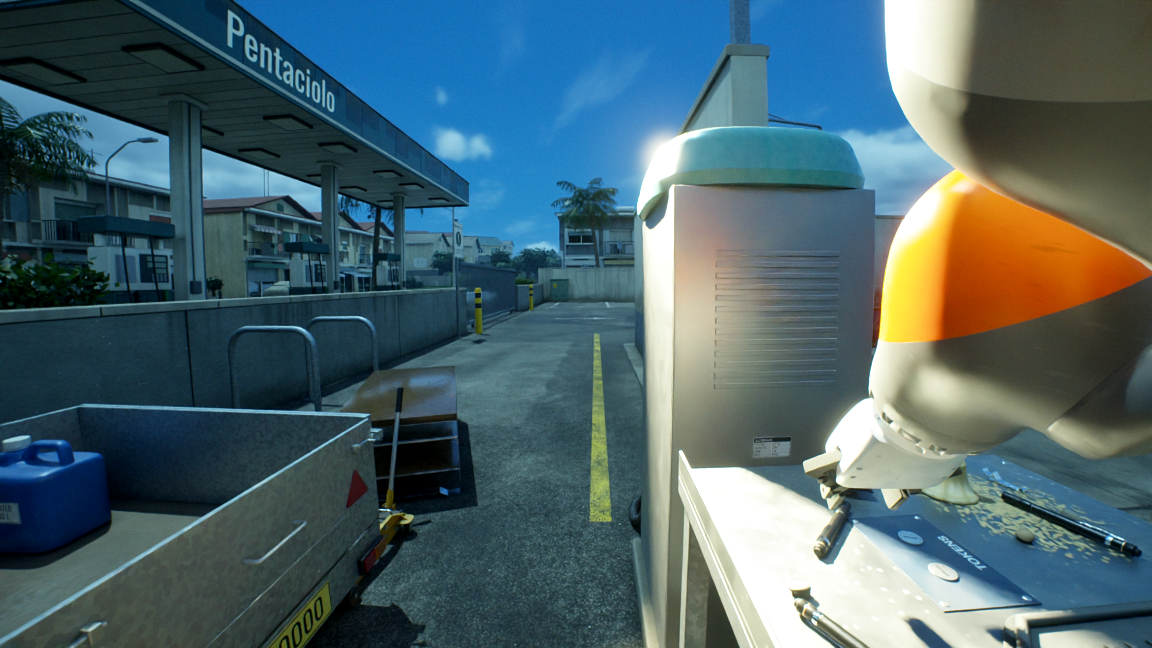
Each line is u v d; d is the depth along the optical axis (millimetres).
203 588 630
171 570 579
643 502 1339
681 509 851
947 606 347
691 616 636
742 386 827
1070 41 79
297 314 3558
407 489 1962
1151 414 137
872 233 806
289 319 3453
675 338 827
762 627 312
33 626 413
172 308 2377
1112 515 468
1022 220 167
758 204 806
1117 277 148
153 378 2255
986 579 377
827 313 818
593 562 1441
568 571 1392
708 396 834
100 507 1086
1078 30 77
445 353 5970
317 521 937
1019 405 183
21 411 1644
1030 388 174
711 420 837
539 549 1517
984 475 593
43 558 941
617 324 9967
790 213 806
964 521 478
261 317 3129
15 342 1629
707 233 812
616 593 1281
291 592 833
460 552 1488
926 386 230
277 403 3283
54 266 2347
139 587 531
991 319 177
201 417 1228
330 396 3601
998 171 114
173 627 574
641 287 5644
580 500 1890
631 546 1533
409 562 1418
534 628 1137
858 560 423
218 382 2713
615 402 3505
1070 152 95
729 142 792
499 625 1146
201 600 625
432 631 1115
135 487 1250
